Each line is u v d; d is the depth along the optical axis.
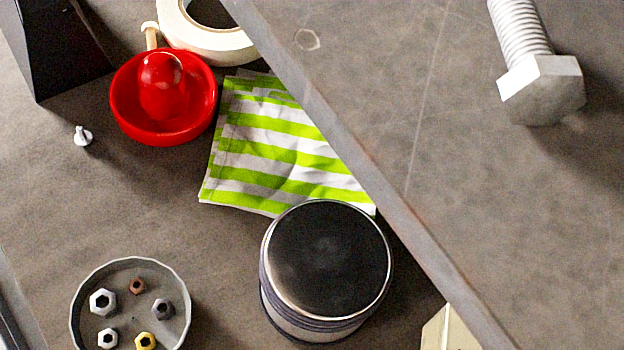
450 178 0.193
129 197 0.534
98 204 0.529
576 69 0.184
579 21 0.228
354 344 0.492
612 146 0.203
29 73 0.548
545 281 0.179
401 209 0.192
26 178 0.534
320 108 0.209
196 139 0.565
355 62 0.210
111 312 0.481
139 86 0.540
